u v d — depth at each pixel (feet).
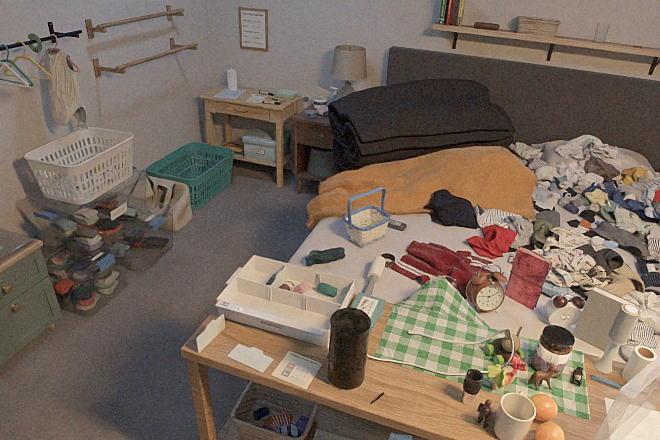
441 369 4.332
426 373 4.288
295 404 5.764
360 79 10.830
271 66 12.259
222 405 6.731
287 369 4.252
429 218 7.718
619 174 8.942
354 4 10.840
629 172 8.866
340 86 11.884
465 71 10.382
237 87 12.723
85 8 8.625
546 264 5.571
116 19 9.386
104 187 7.994
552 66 9.868
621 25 9.263
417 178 8.292
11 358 7.229
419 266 6.508
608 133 9.966
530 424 3.582
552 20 9.563
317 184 12.818
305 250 6.784
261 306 4.940
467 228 7.509
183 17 11.324
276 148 12.146
